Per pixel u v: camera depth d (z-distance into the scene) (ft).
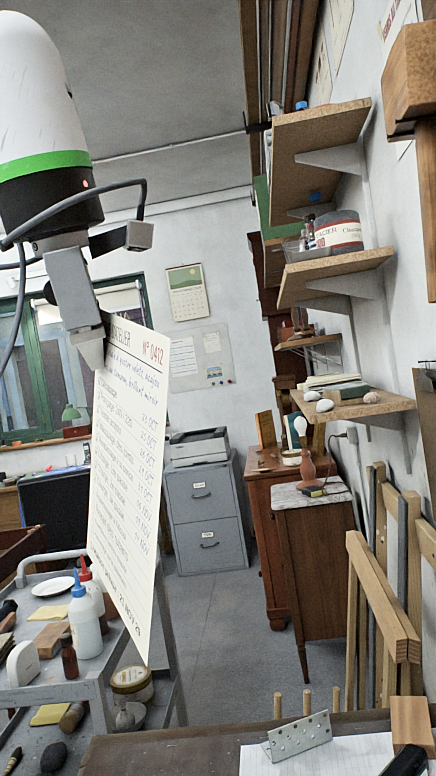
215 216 13.673
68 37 6.654
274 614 9.104
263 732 2.372
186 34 6.975
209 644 9.108
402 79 2.174
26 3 5.962
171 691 5.297
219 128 9.920
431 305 3.281
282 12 5.033
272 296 12.014
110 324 1.880
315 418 3.898
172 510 12.208
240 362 13.845
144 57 7.329
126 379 1.744
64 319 1.774
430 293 2.343
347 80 4.534
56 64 1.719
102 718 3.436
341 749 2.191
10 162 1.694
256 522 9.061
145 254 13.906
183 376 13.998
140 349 1.623
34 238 1.829
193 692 7.834
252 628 9.407
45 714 5.221
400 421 4.456
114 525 1.896
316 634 7.525
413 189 3.273
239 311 13.765
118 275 14.035
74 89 7.836
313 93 6.352
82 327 1.795
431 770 2.012
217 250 13.722
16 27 1.624
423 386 3.415
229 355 13.848
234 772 2.168
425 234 2.332
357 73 4.167
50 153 1.703
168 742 2.409
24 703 3.478
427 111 2.202
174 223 13.784
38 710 5.347
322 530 7.425
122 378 1.779
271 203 5.723
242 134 10.349
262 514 9.043
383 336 4.716
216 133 10.114
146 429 1.594
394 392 4.452
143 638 1.659
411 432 4.265
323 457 9.420
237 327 13.796
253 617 9.800
